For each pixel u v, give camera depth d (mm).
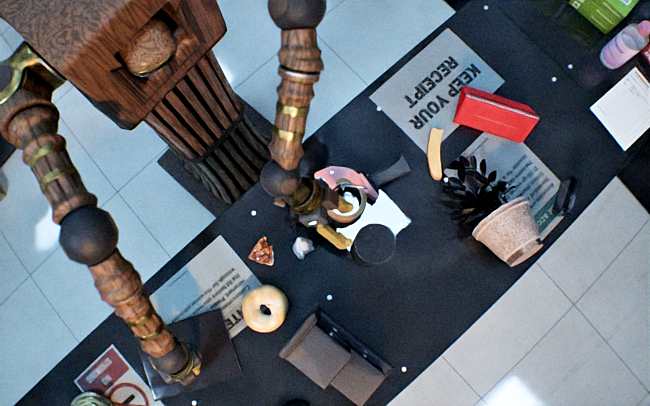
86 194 760
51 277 2254
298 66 786
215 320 1195
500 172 1259
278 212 1253
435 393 2151
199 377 1175
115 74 888
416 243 1237
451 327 1204
